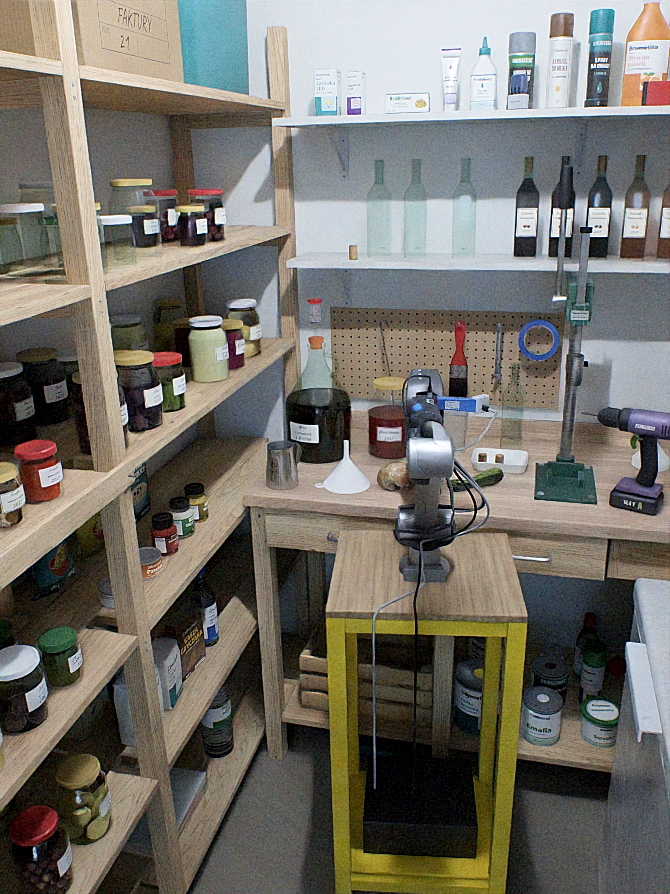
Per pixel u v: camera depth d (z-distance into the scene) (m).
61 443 1.493
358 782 1.986
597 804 2.082
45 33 1.105
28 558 1.101
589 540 1.770
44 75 1.107
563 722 2.157
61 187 1.183
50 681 1.318
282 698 2.219
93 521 1.733
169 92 1.453
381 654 2.372
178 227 1.693
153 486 2.136
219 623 2.129
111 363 1.308
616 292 2.084
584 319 1.775
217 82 1.756
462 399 1.633
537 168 2.025
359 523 1.906
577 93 1.940
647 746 1.319
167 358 1.623
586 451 2.172
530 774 2.192
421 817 1.750
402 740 2.133
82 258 1.217
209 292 2.381
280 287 2.265
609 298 2.094
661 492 1.806
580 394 2.205
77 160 1.171
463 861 1.751
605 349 2.144
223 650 2.011
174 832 1.682
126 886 1.764
